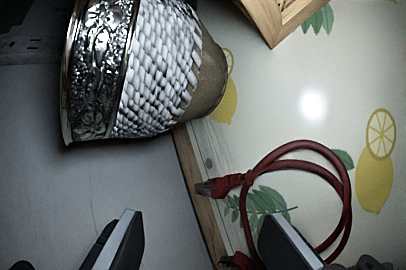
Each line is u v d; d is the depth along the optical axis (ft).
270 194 0.295
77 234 0.222
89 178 0.300
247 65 0.319
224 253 0.384
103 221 0.287
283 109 0.272
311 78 0.227
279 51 0.265
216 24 0.367
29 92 0.200
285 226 0.168
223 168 0.377
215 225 0.404
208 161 0.406
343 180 0.170
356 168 0.169
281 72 0.268
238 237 0.350
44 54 0.227
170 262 0.366
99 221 0.279
